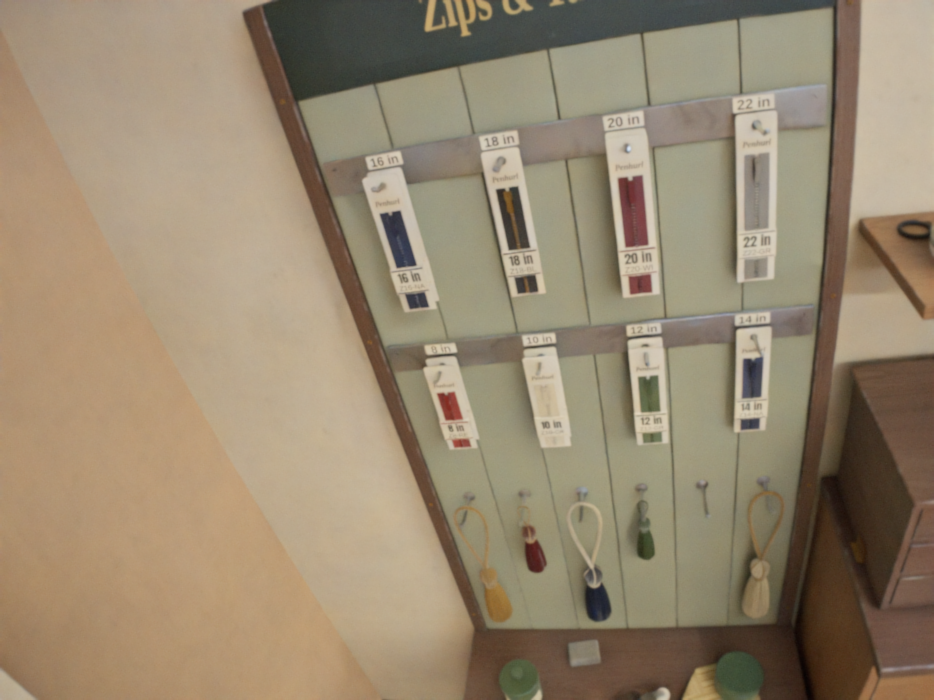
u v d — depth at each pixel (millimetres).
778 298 921
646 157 787
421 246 936
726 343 981
